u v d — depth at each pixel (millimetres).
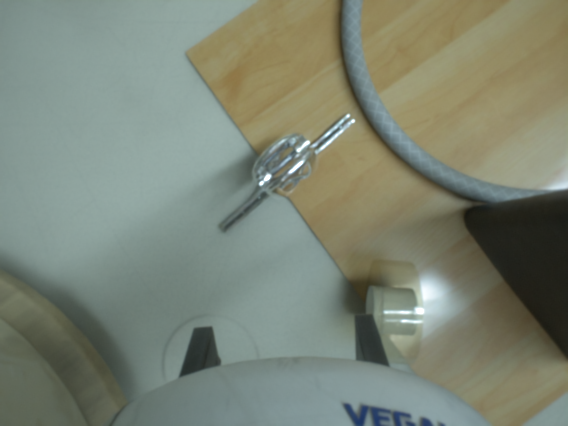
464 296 252
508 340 249
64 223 267
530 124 259
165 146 269
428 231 256
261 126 265
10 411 219
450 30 266
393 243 256
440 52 265
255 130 265
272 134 264
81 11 278
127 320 261
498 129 259
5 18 280
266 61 268
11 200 270
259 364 62
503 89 261
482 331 250
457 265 254
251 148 267
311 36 269
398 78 264
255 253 261
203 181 266
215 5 275
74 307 263
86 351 228
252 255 261
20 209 269
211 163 267
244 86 268
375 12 268
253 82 268
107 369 233
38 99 275
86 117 272
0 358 221
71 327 234
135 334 260
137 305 261
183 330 259
